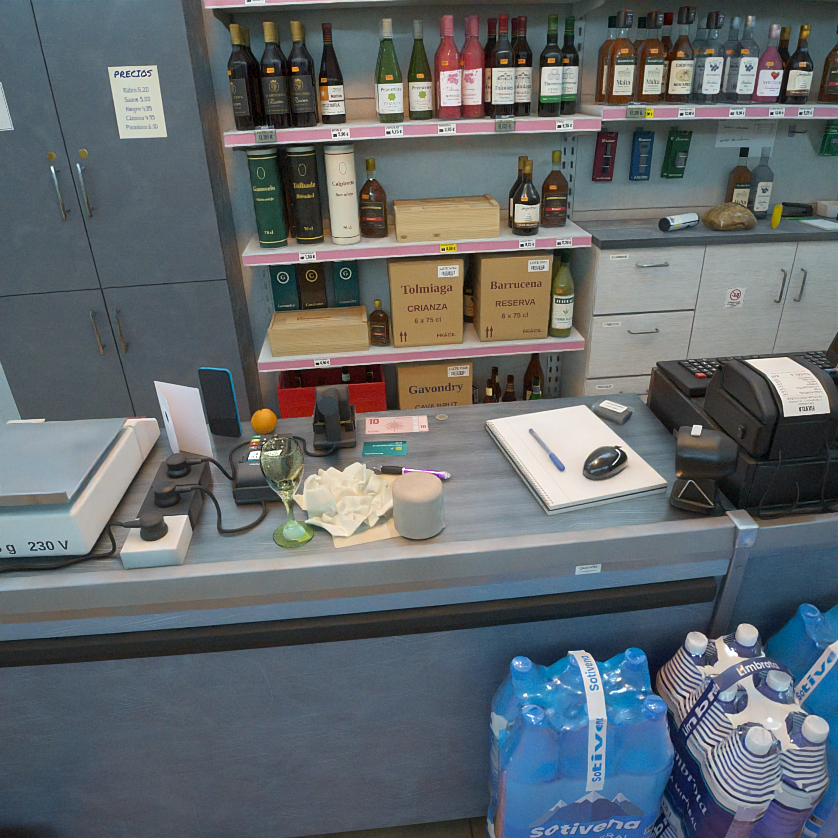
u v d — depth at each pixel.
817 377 1.009
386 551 0.960
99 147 2.010
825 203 2.540
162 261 2.206
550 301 2.360
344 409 1.259
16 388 2.373
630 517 1.028
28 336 2.282
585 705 0.897
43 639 0.951
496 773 1.061
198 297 2.280
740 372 1.035
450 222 2.165
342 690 1.075
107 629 0.952
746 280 2.348
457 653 1.058
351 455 1.221
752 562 1.052
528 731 0.884
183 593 0.932
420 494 0.964
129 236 2.154
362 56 2.154
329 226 2.421
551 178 2.239
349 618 0.981
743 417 1.032
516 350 2.365
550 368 2.851
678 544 0.983
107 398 2.431
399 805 1.260
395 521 1.008
